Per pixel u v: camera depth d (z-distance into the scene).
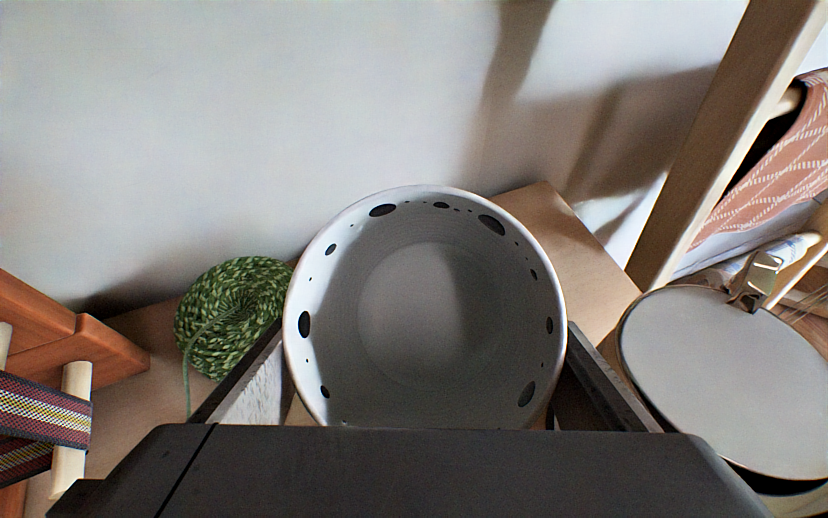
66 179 0.291
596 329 0.391
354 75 0.315
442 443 0.061
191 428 0.064
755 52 0.283
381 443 0.061
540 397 0.106
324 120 0.336
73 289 0.373
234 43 0.264
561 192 0.589
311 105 0.321
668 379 0.199
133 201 0.326
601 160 0.562
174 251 0.385
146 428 0.337
